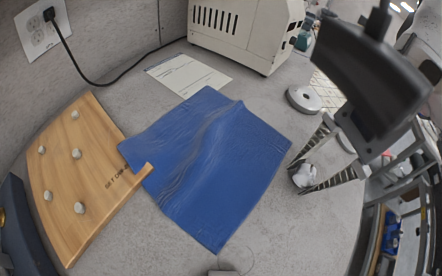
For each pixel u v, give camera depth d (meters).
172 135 0.264
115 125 0.234
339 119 0.168
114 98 0.290
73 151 0.170
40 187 0.115
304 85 0.453
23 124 0.136
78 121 0.216
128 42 0.364
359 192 0.258
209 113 0.308
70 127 0.203
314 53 0.080
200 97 0.330
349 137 0.155
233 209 0.209
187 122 0.287
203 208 0.203
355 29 0.056
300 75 0.489
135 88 0.320
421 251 0.261
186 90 0.340
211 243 0.175
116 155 0.203
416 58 0.065
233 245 0.179
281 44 0.339
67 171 0.157
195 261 0.156
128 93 0.307
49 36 0.129
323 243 0.191
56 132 0.185
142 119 0.273
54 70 0.189
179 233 0.176
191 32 0.440
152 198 0.196
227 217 0.200
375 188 1.291
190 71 0.387
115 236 0.146
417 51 0.063
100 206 0.151
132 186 0.183
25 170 0.117
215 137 0.263
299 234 0.199
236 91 0.369
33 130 0.173
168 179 0.217
